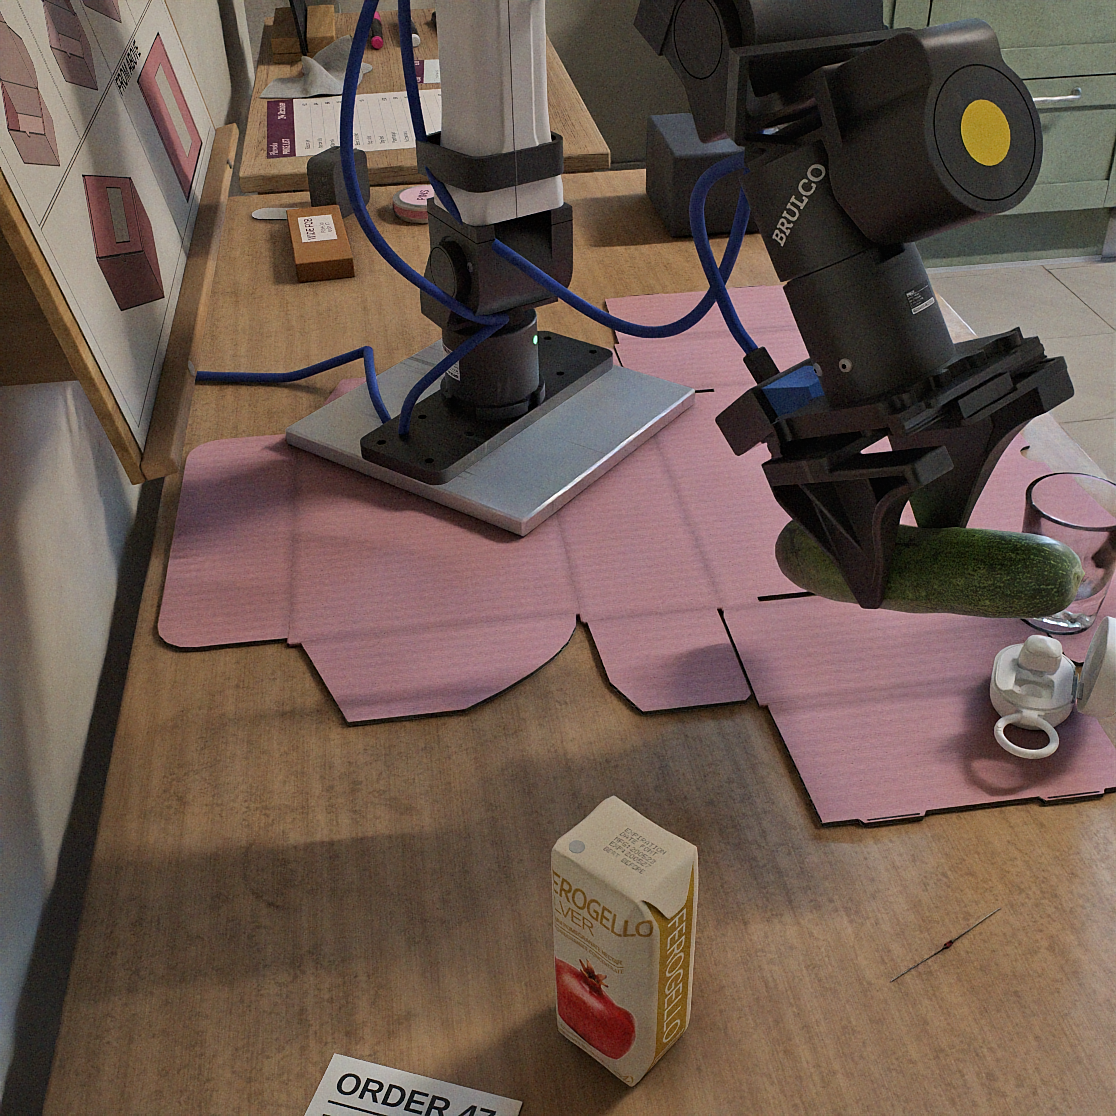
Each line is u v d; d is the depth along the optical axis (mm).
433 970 536
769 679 676
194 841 596
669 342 996
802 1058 500
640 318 1031
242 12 1943
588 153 1371
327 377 966
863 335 533
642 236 1178
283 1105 488
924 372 536
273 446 879
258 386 956
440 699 668
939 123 456
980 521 791
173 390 568
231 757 640
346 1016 519
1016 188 472
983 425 566
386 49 1722
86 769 675
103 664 731
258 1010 522
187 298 648
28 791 577
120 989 532
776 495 595
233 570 763
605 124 3211
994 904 559
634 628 712
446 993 527
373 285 1100
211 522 805
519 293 796
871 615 718
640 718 658
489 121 732
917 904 559
